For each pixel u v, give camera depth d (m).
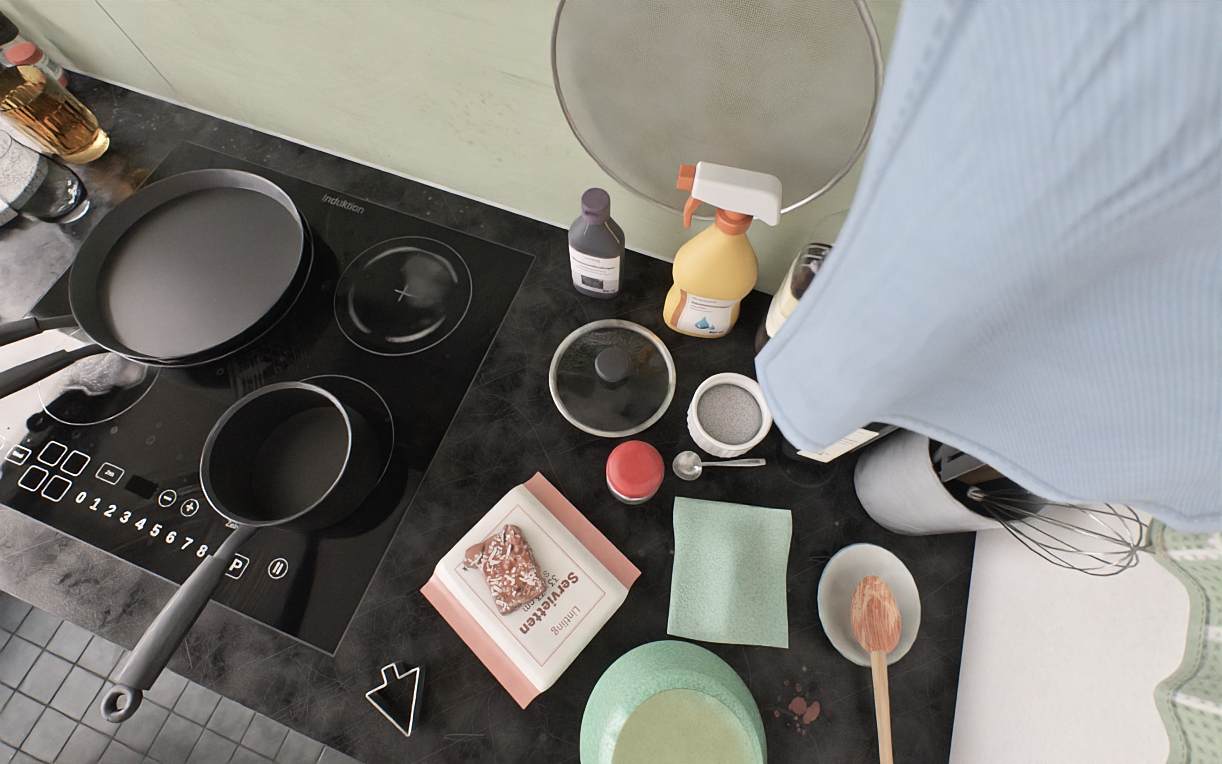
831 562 0.549
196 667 0.527
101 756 1.252
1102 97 0.079
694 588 0.551
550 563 0.532
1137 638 0.371
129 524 0.576
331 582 0.556
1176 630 0.348
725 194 0.443
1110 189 0.087
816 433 0.200
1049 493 0.206
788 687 0.524
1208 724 0.260
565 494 0.591
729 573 0.539
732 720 0.410
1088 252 0.100
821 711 0.516
